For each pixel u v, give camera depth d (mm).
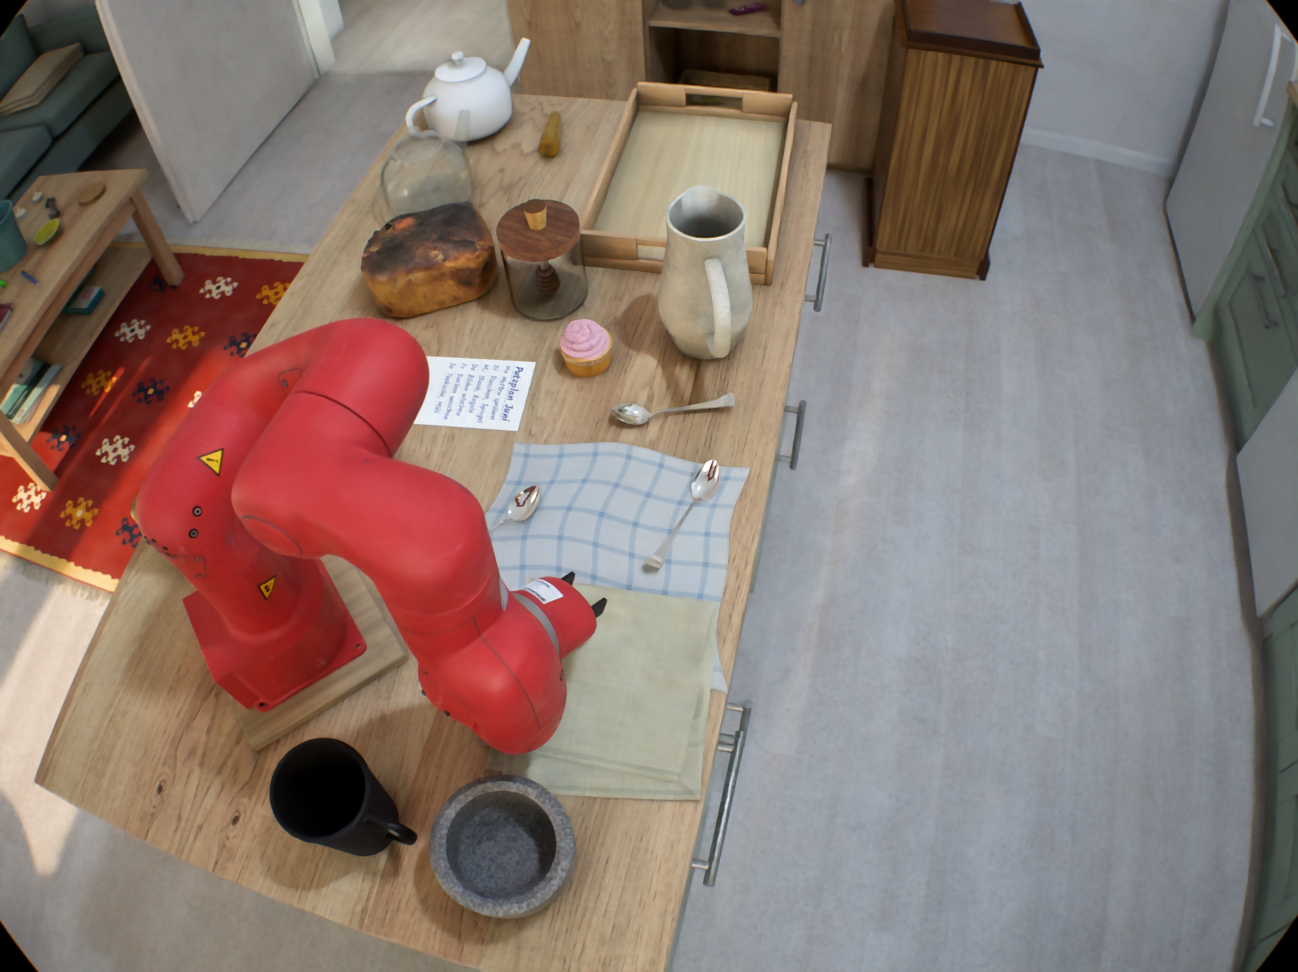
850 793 1628
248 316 2432
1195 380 2159
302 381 540
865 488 2014
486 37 3284
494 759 797
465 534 502
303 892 727
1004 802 1593
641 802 770
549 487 964
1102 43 2373
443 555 494
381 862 744
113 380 2328
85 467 2153
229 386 669
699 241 899
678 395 1029
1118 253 2445
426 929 709
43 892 1502
